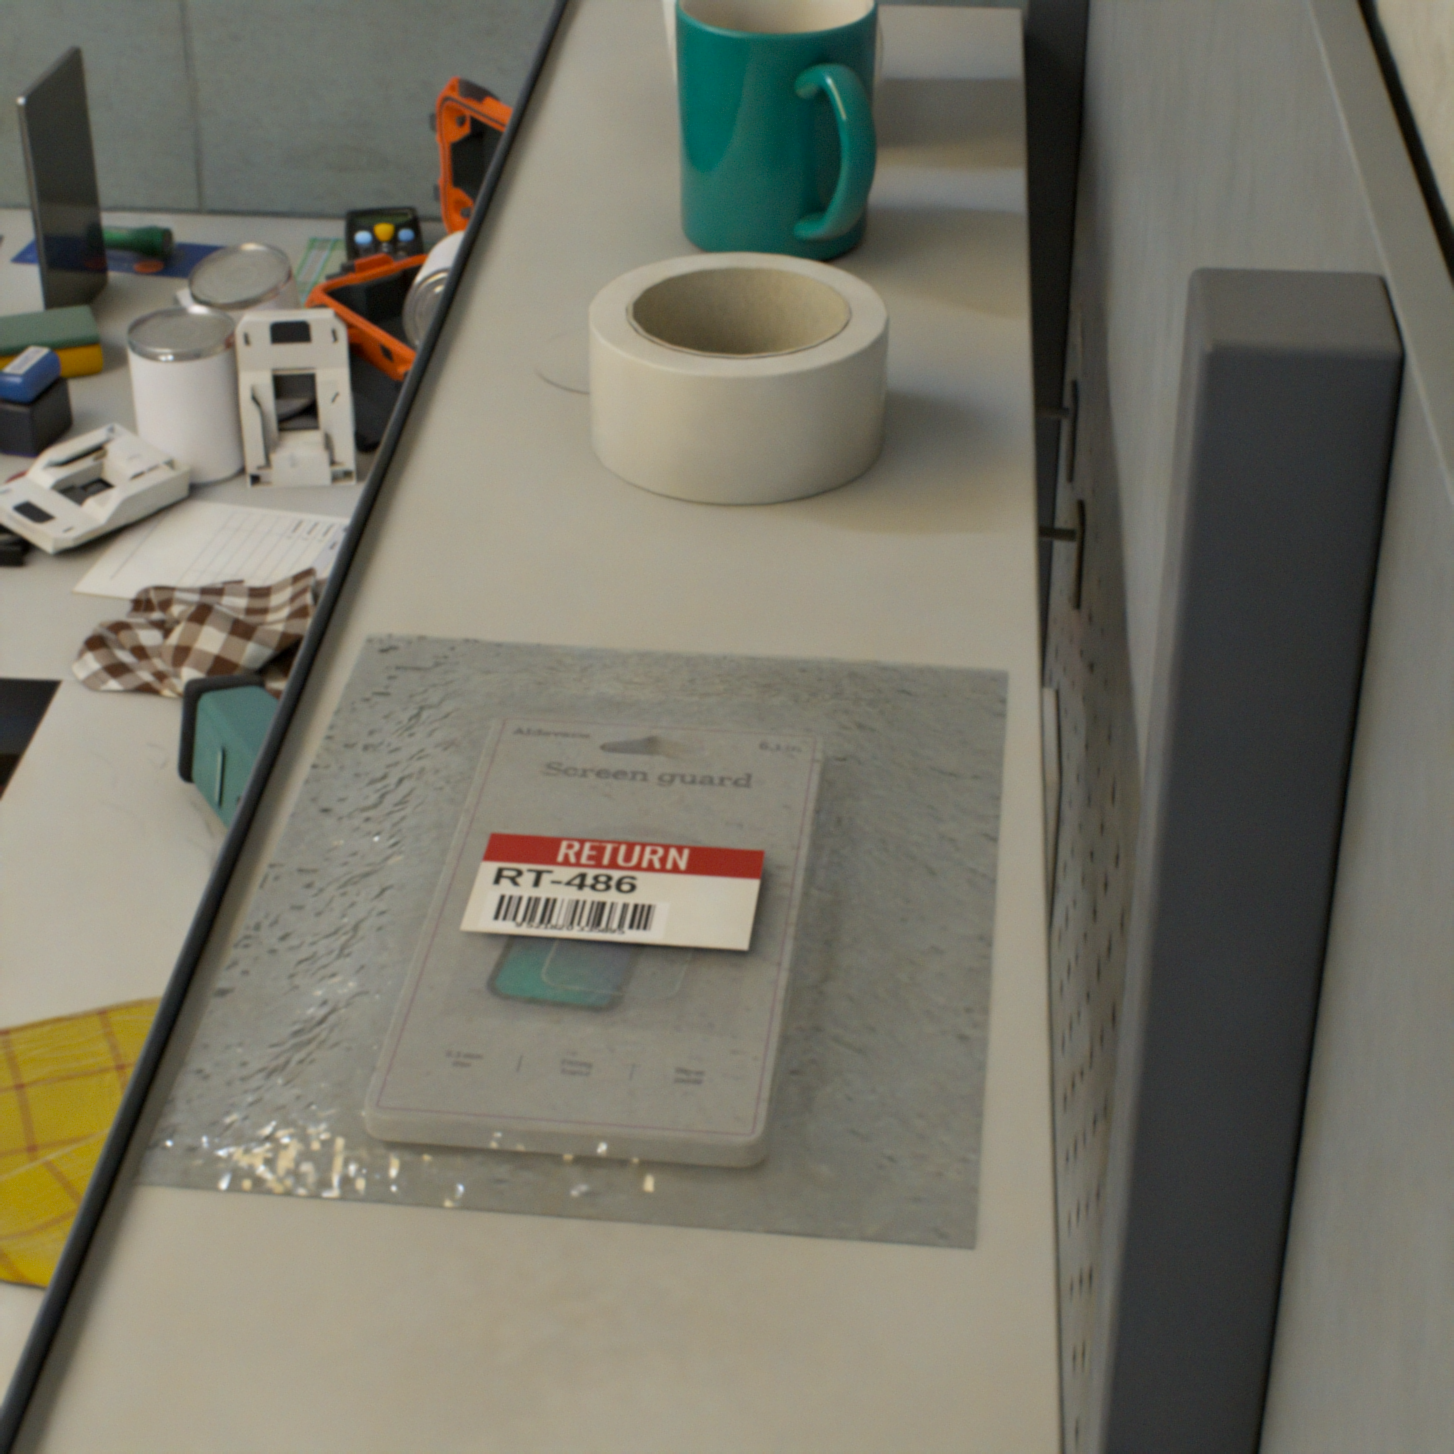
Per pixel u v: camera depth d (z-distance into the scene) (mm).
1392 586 431
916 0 2477
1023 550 961
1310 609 449
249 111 2576
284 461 2163
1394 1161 409
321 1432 626
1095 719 1128
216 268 2239
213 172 2608
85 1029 1619
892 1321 655
